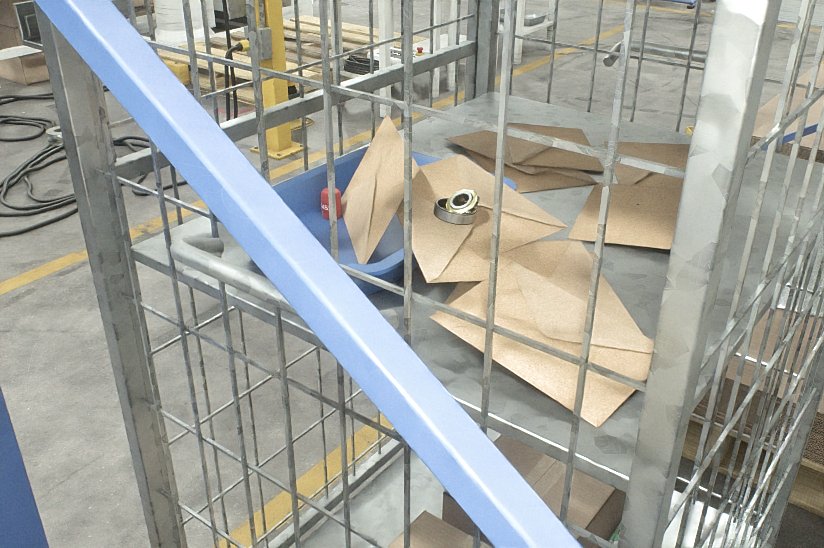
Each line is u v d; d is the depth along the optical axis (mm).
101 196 868
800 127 599
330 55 4499
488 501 392
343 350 415
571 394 667
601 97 4275
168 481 1127
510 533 391
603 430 640
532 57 4963
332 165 628
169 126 430
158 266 881
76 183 857
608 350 712
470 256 808
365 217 886
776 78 4596
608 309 770
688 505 704
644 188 1038
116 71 440
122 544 1661
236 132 1031
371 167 933
